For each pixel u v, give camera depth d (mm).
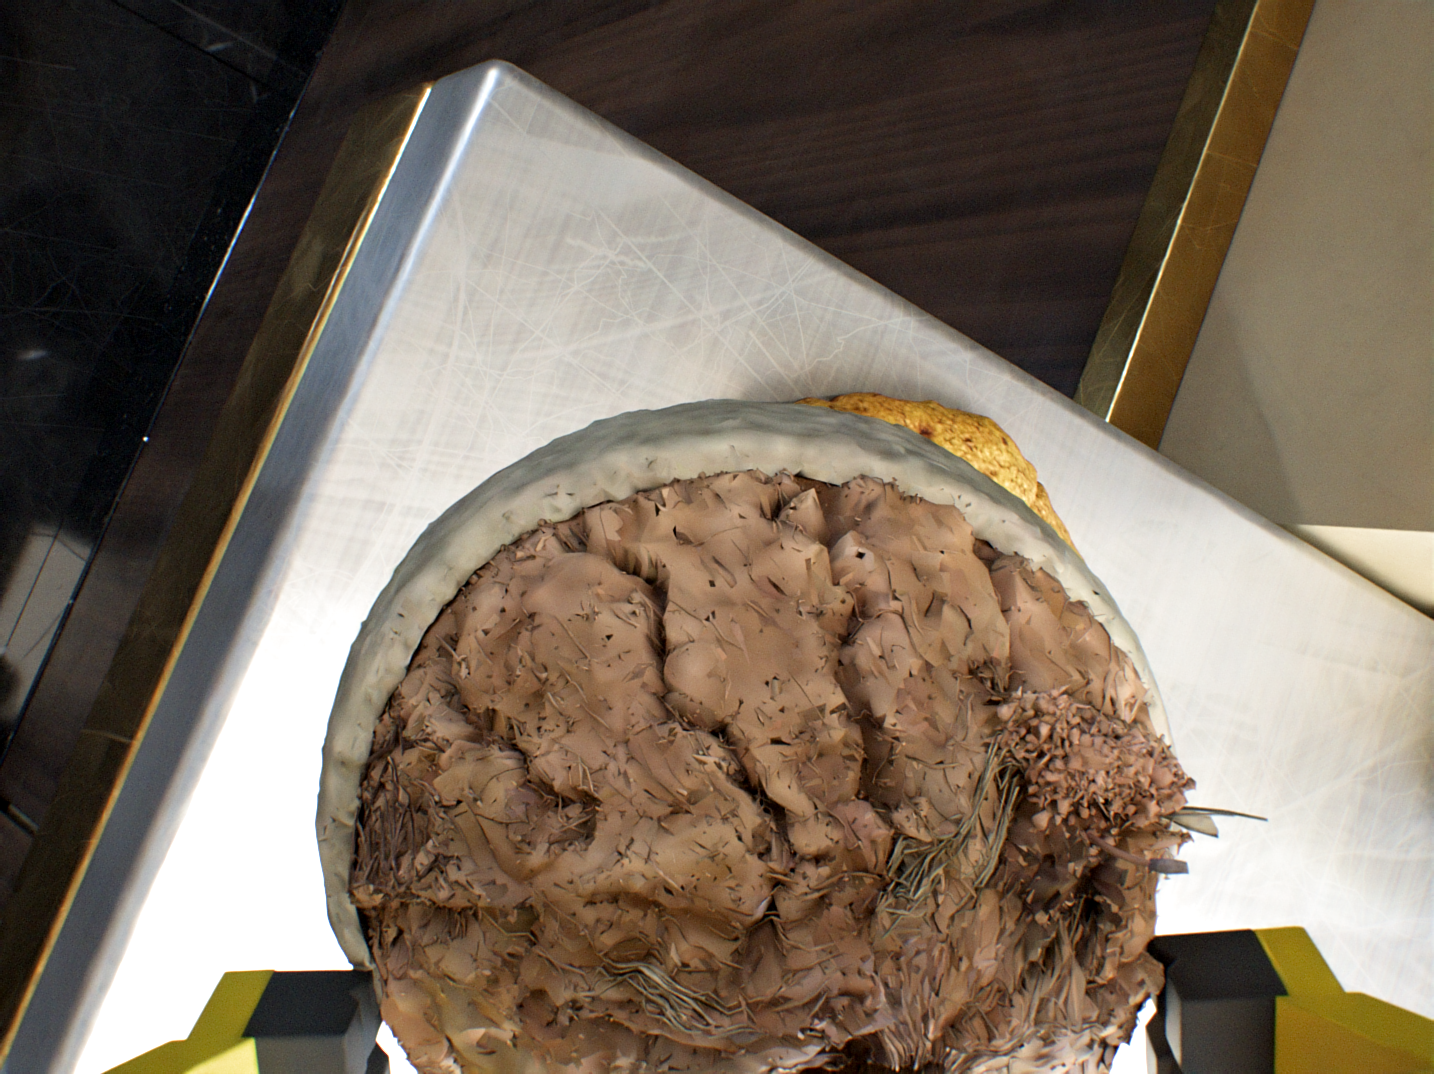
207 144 1296
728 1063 165
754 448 183
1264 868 418
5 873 1053
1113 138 519
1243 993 180
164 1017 310
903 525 178
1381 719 433
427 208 328
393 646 183
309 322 351
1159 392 476
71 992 308
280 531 319
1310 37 494
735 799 162
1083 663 179
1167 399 477
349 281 342
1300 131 482
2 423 1241
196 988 312
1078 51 549
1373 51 473
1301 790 422
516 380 335
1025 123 555
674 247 348
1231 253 485
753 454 183
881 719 166
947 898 165
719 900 161
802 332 360
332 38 1222
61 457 1258
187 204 1291
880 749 167
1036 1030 170
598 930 165
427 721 175
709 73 743
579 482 182
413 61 1060
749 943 163
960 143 579
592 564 176
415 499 327
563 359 338
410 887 172
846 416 193
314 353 341
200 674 320
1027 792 171
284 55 1297
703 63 751
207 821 312
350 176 368
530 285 335
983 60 588
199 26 1291
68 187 1255
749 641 168
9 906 354
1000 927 167
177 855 310
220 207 1265
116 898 309
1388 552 424
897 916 164
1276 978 182
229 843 314
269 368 359
